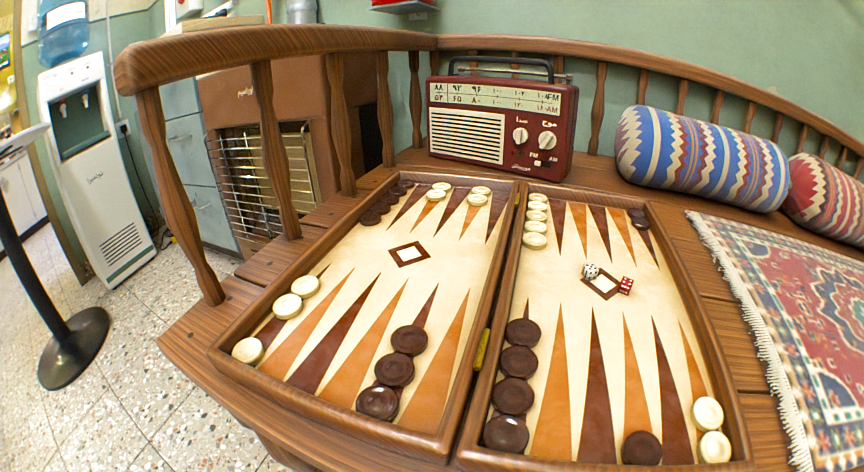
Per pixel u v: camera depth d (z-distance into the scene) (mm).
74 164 639
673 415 167
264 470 476
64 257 1127
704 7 420
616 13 521
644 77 543
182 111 713
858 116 286
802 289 249
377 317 266
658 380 194
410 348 229
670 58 491
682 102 536
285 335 245
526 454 163
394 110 835
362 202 414
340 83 407
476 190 471
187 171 844
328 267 326
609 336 237
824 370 146
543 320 258
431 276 312
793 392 146
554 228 386
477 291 292
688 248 353
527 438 166
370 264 330
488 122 539
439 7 647
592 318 256
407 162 628
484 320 236
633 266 315
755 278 280
